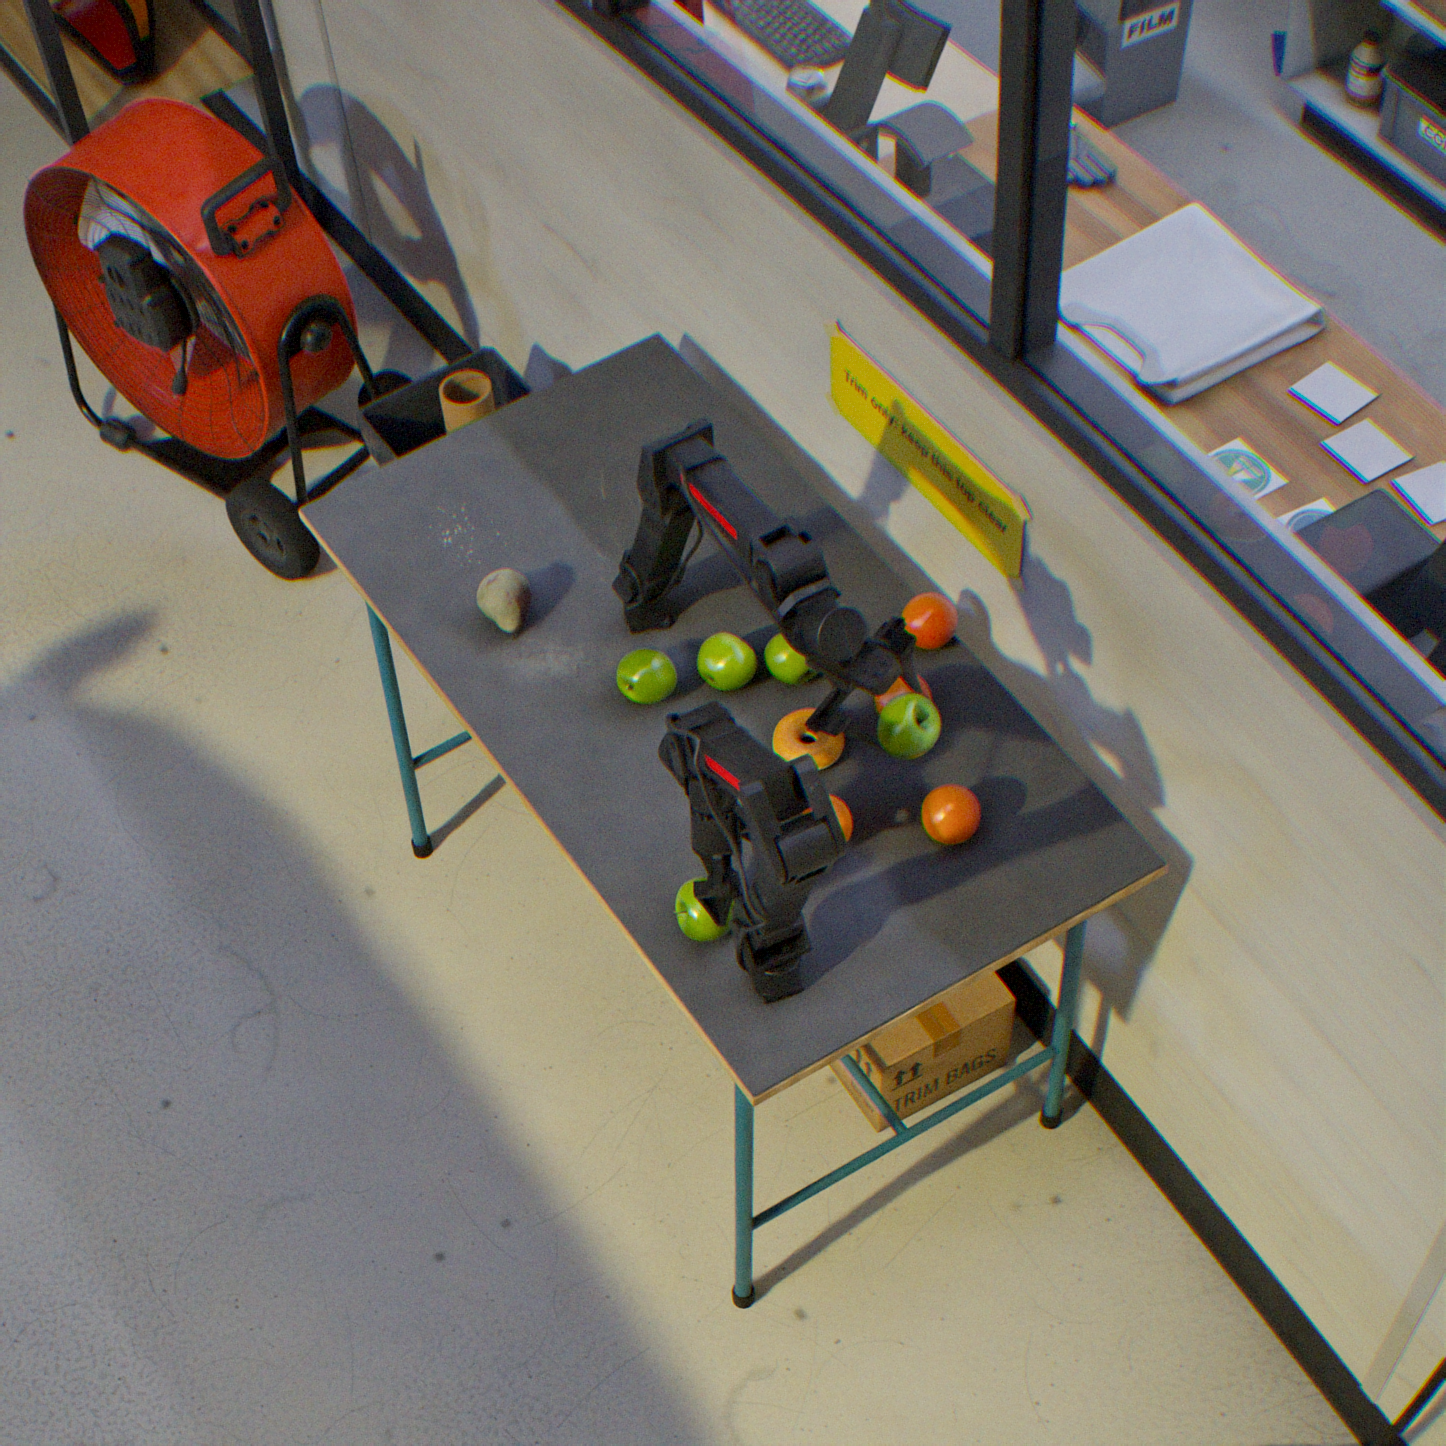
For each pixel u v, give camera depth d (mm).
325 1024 3835
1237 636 2494
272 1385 3564
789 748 2953
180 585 4326
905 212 2810
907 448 2969
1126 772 2908
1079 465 2634
